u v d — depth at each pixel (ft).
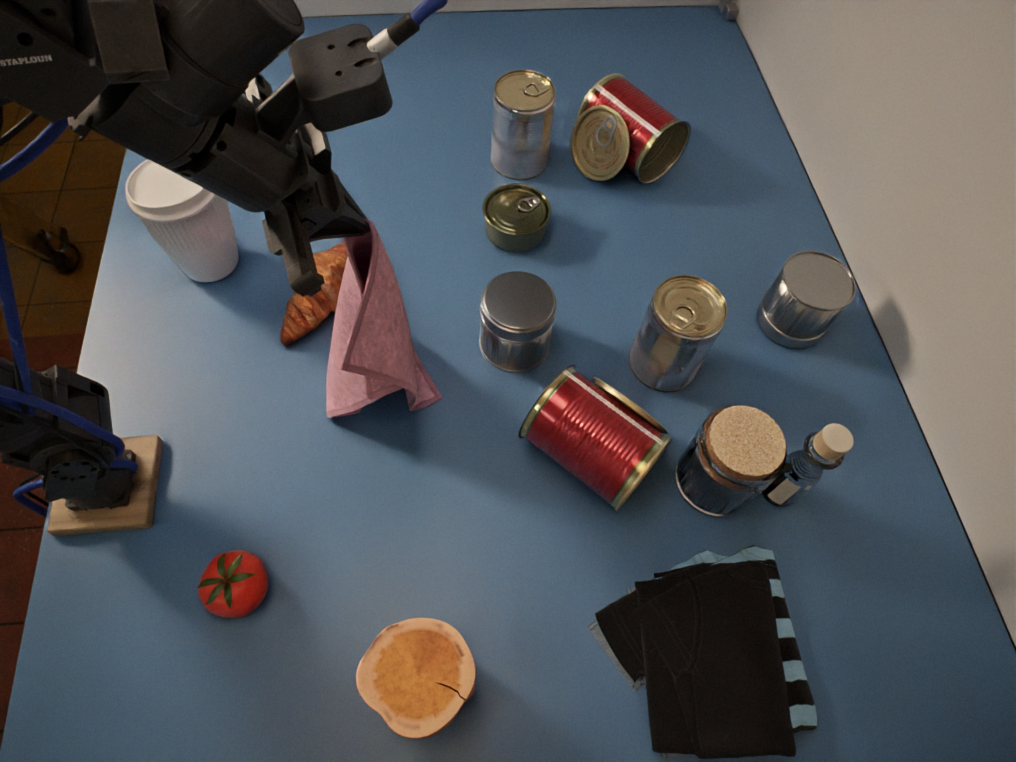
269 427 2.301
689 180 2.948
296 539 2.120
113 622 1.976
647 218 2.830
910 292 2.402
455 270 2.656
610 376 2.453
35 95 0.959
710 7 3.580
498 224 2.629
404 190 2.849
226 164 1.220
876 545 2.187
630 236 2.778
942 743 1.908
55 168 6.498
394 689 1.638
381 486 2.216
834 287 2.365
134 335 2.453
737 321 2.594
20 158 1.214
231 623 1.991
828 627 2.055
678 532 2.182
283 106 1.250
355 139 2.984
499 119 2.683
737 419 2.018
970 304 2.130
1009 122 1.924
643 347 2.319
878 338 2.584
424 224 2.763
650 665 1.943
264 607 2.017
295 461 2.245
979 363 2.112
